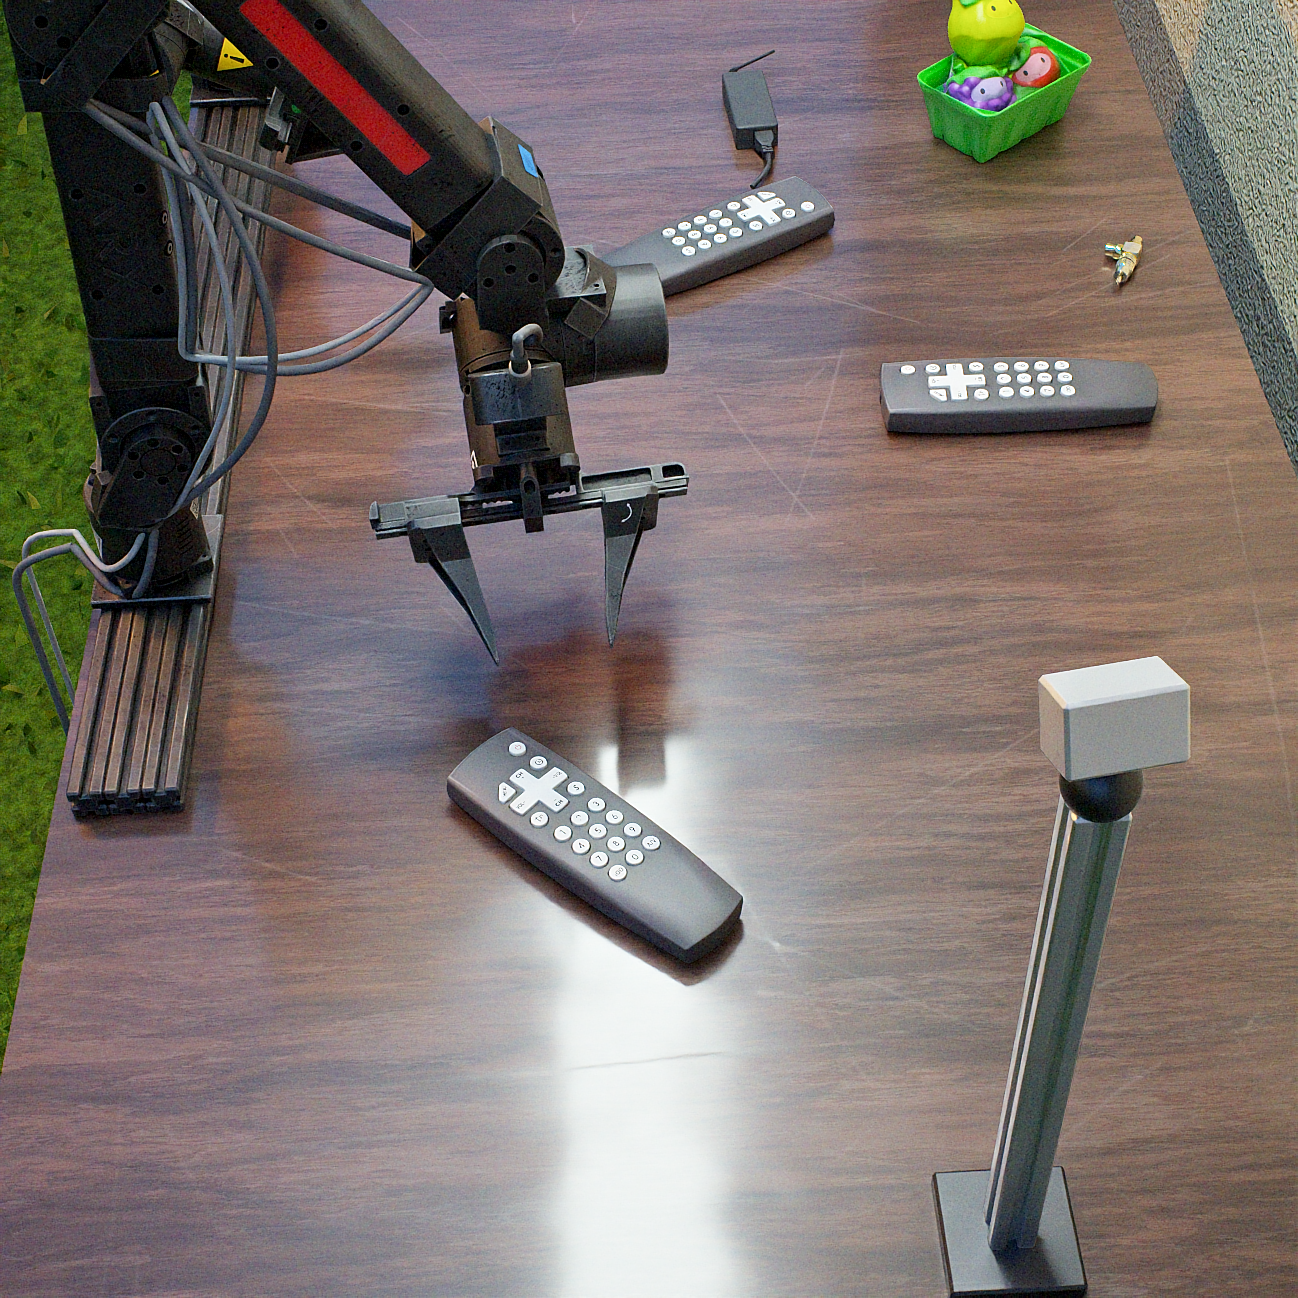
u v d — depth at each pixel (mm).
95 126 973
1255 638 1172
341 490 1281
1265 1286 906
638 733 1137
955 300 1393
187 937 1052
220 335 1358
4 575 2270
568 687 1162
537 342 1088
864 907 1052
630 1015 1012
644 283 1123
